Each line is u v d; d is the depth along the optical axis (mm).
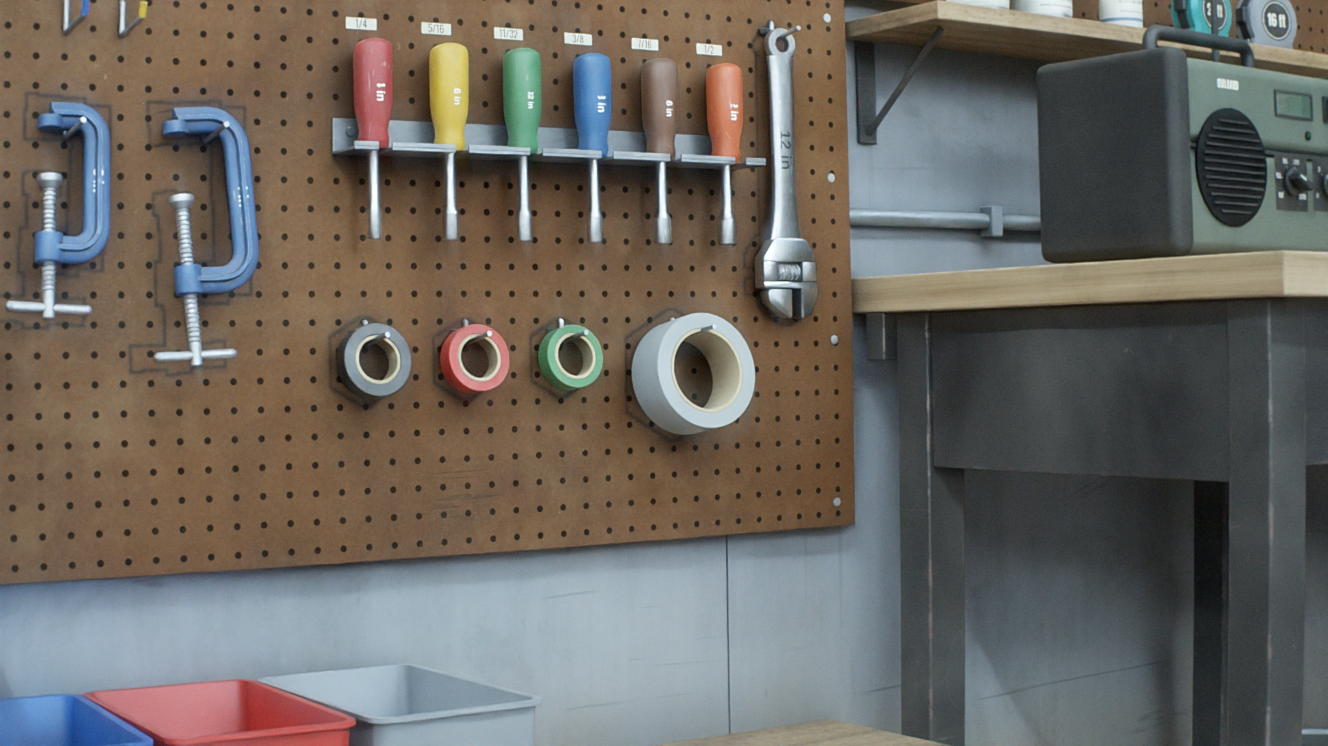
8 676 1628
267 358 1733
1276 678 1650
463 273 1838
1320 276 1634
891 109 2146
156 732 1472
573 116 1901
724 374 1953
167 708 1687
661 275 1955
